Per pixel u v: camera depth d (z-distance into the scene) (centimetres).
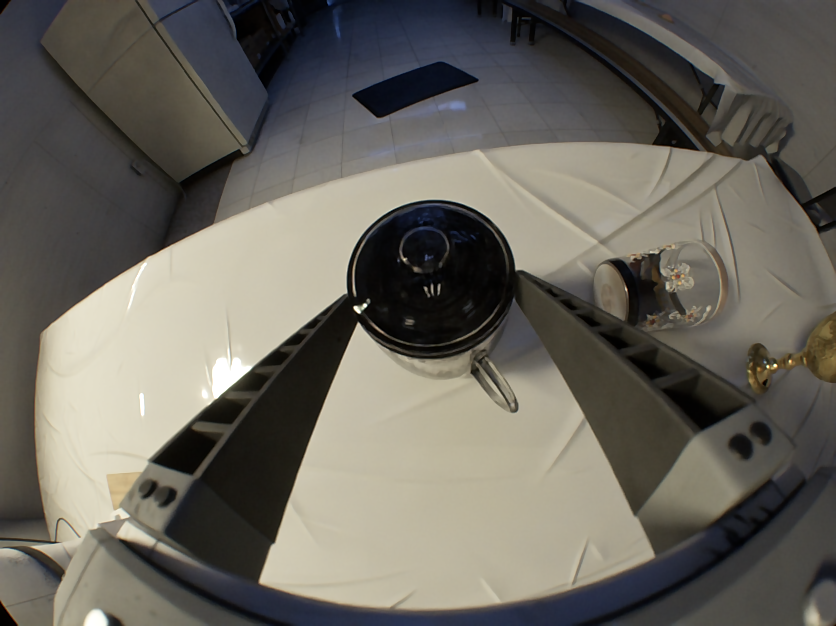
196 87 93.9
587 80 147.1
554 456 19.4
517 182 27.4
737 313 20.1
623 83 145.8
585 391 6.3
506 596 15.4
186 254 30.5
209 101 106.0
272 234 29.2
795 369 15.7
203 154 138.7
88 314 32.7
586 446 19.2
